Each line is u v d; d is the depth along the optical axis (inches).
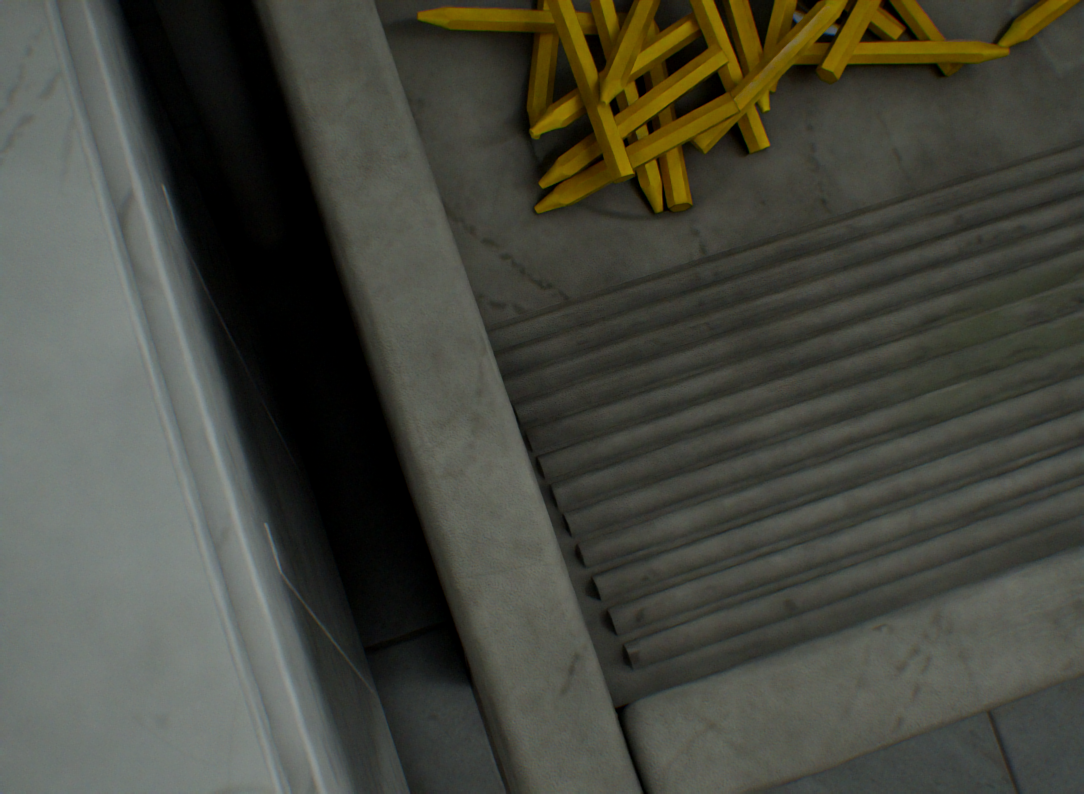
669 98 40.34
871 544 32.18
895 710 29.11
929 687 29.20
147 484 26.74
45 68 28.08
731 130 41.60
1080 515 31.76
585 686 29.06
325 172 30.84
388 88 31.15
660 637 31.12
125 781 25.81
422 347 30.17
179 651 26.23
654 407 36.66
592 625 32.10
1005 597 29.55
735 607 31.33
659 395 36.71
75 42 29.27
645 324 39.07
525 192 41.14
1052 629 29.45
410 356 30.13
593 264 40.83
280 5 31.41
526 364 38.84
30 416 26.90
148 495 26.70
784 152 41.52
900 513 32.38
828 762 29.04
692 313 39.20
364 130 30.95
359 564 63.77
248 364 44.45
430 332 30.23
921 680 29.22
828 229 40.35
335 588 54.82
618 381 37.43
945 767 62.80
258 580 27.62
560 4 39.71
